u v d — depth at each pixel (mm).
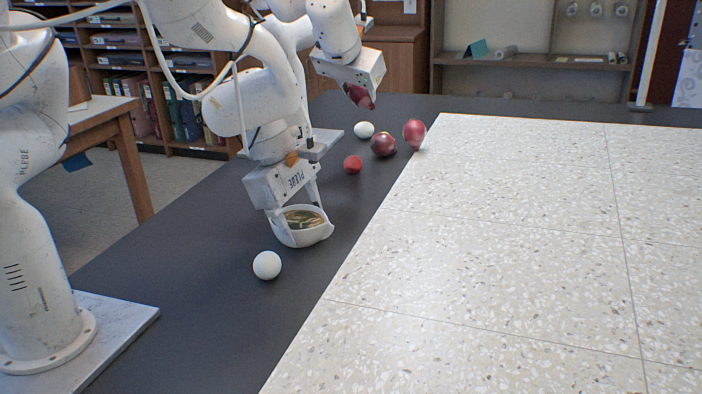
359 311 759
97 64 3405
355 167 1157
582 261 841
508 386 624
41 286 643
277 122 827
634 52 2432
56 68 606
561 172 1136
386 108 1596
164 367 680
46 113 640
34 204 2982
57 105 642
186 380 659
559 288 783
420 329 719
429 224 968
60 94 636
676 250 855
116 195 3035
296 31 1201
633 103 1487
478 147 1284
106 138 1991
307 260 884
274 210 844
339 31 918
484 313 742
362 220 995
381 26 2985
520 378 634
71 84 1950
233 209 1061
